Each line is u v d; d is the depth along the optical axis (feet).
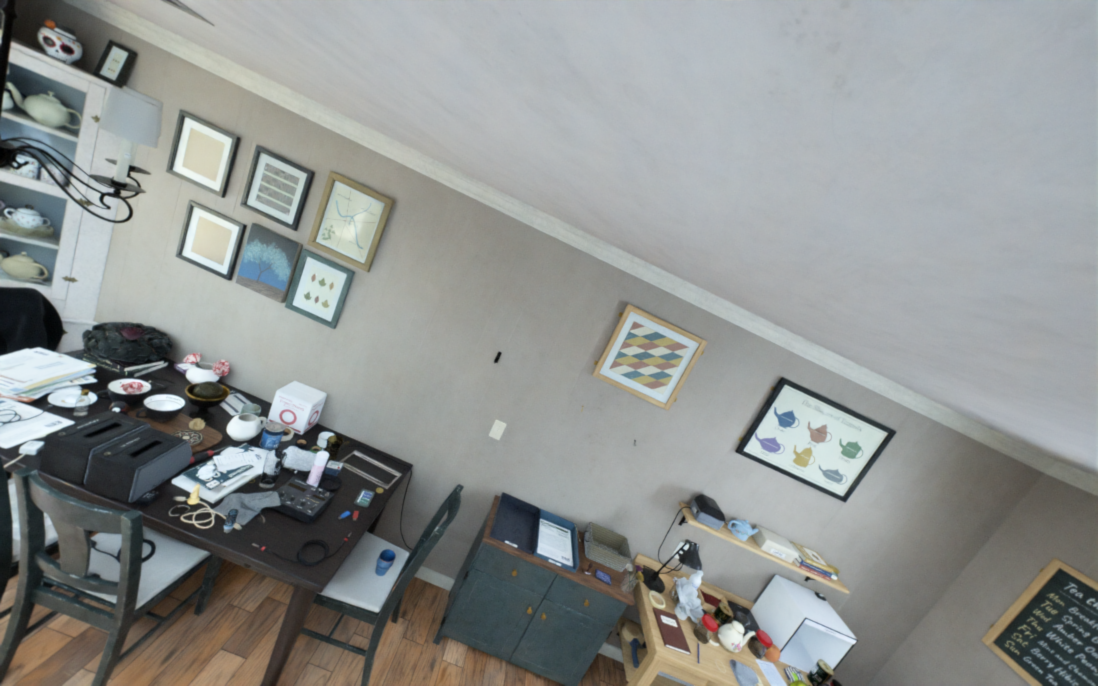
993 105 0.779
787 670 6.916
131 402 5.877
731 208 2.074
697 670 6.132
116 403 5.379
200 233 6.889
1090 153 0.783
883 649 8.272
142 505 4.695
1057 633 6.345
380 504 6.343
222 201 6.790
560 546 7.156
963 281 1.627
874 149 1.076
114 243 7.006
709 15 0.890
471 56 1.724
